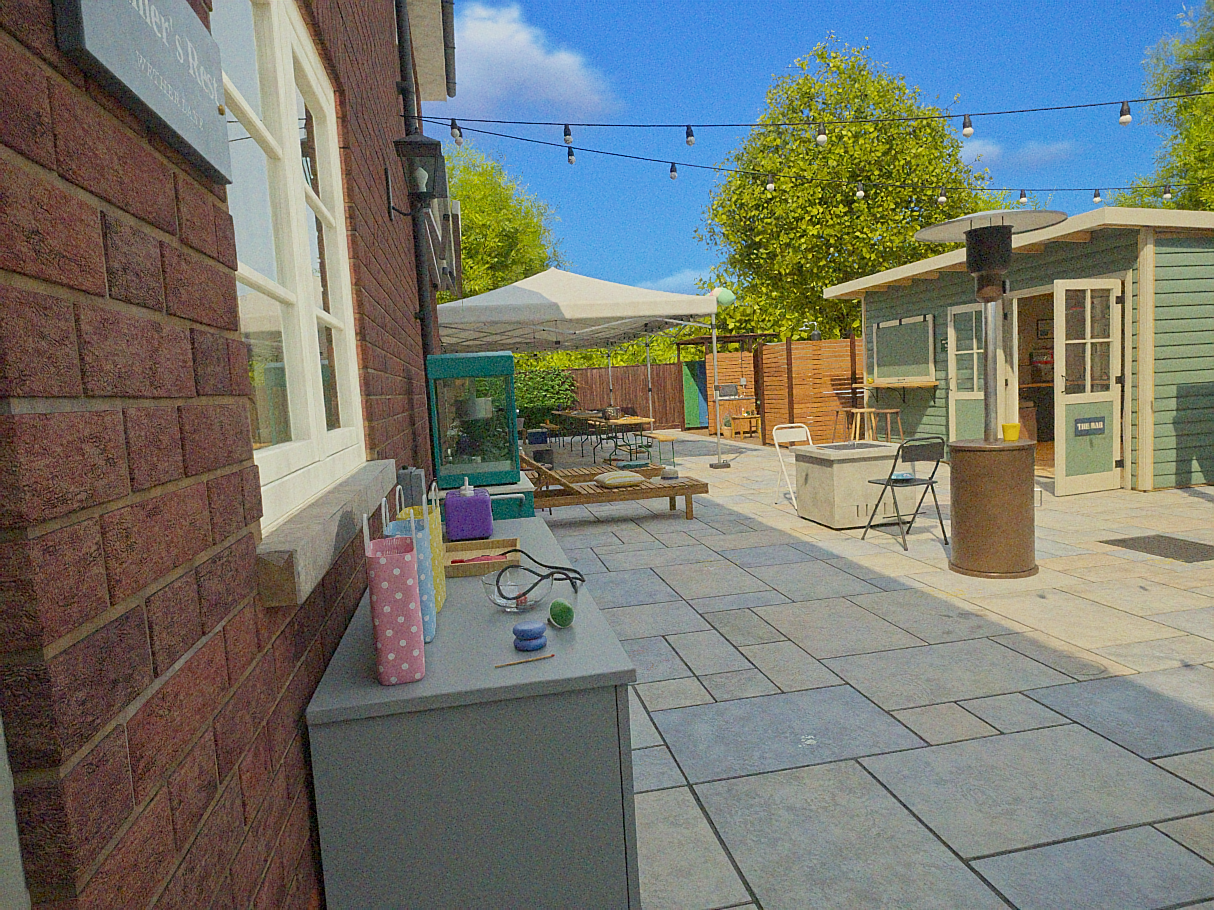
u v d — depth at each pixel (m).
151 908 0.563
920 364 10.248
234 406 0.850
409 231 4.526
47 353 0.475
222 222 0.860
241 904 0.747
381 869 1.061
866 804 2.219
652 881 1.932
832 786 2.328
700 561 5.337
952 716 2.744
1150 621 3.598
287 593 0.906
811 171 24.052
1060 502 6.744
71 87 0.537
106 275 0.570
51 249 0.487
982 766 2.389
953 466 4.631
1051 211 4.125
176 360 0.687
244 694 0.808
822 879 1.900
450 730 1.064
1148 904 1.742
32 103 0.477
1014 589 4.237
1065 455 6.994
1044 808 2.143
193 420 0.718
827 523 6.178
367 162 2.441
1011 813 2.130
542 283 11.588
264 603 0.902
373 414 2.117
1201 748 2.417
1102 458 7.138
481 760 1.075
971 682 3.031
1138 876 1.838
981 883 1.850
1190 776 2.259
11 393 0.435
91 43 0.523
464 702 1.054
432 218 5.085
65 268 0.503
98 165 0.562
